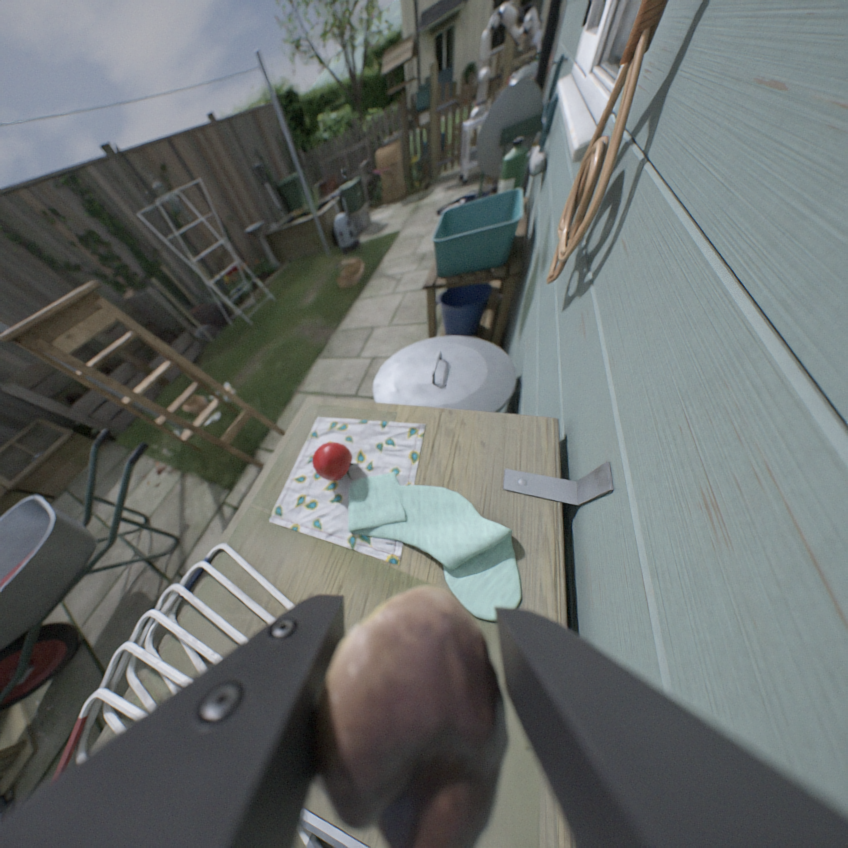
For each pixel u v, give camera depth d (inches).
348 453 12.72
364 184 171.73
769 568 3.76
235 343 111.60
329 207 138.75
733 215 5.42
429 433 13.91
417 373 29.45
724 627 4.20
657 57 10.01
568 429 12.04
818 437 3.50
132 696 10.94
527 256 41.28
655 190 8.48
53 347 34.48
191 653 10.92
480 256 39.42
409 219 137.09
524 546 9.47
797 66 4.67
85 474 87.83
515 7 100.24
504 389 25.02
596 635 7.35
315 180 197.56
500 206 43.31
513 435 12.22
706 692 4.29
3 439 88.45
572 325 14.10
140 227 112.61
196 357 118.27
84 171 95.12
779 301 4.27
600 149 10.67
